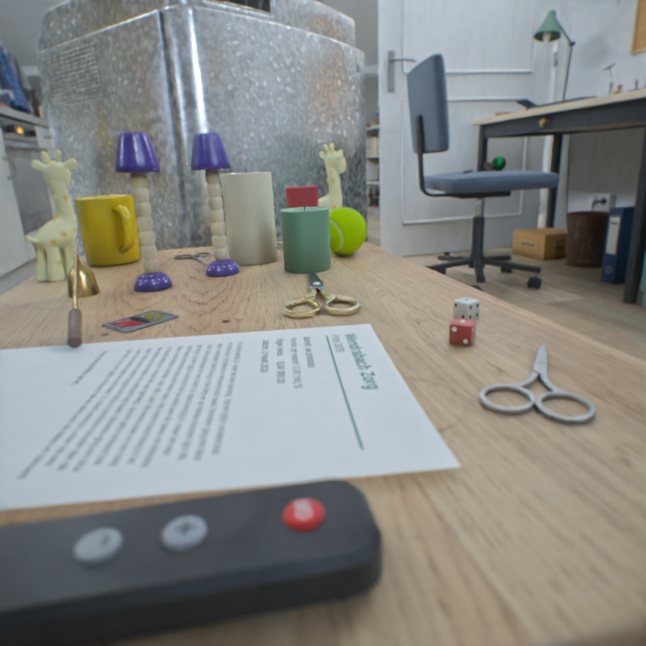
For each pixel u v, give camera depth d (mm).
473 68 2754
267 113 1229
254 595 138
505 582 154
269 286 551
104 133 1293
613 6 2445
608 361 312
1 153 2479
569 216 2466
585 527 175
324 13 1388
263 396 284
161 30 1081
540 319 398
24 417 272
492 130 2596
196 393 292
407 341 363
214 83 1112
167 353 361
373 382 296
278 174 1289
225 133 1154
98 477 210
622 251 2092
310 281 537
